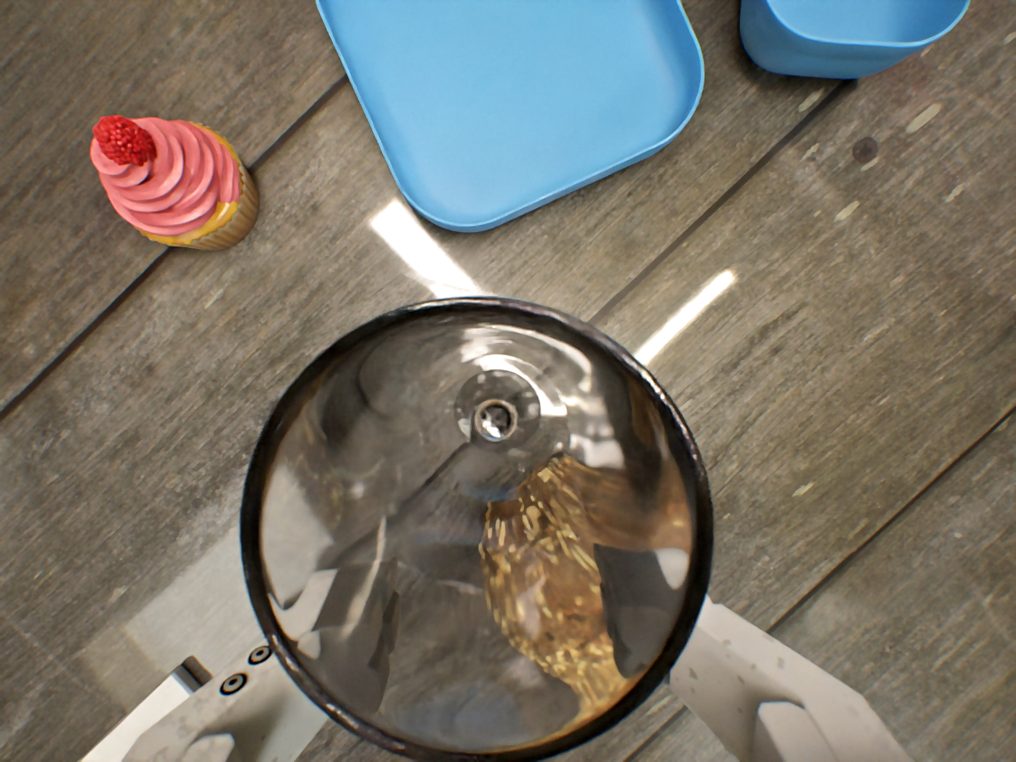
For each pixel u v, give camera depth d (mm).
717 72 260
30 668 273
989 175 258
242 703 65
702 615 72
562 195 249
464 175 261
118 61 265
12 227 268
